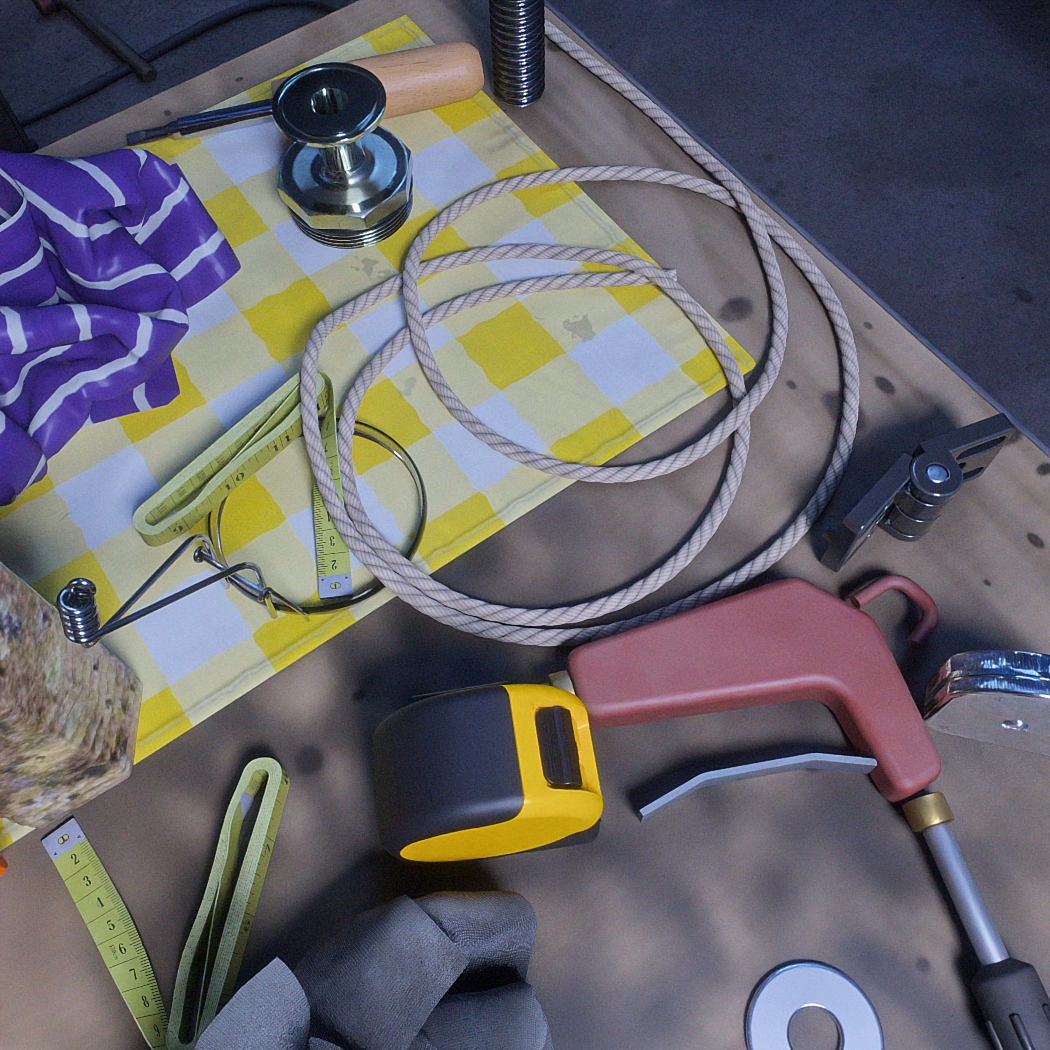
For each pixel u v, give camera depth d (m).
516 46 0.506
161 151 0.529
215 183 0.518
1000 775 0.377
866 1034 0.336
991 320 1.557
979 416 0.447
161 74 1.843
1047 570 0.413
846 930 0.353
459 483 0.436
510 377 0.460
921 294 1.582
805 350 0.465
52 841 0.371
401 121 0.535
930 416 0.448
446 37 0.566
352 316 0.466
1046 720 0.348
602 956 0.351
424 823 0.307
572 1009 0.344
